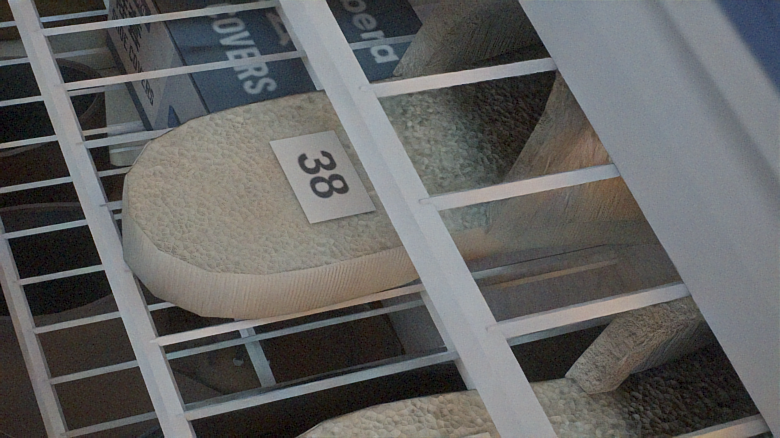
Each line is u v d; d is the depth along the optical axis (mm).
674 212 232
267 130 447
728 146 216
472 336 220
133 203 419
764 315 214
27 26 486
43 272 804
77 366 764
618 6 238
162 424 403
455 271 227
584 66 250
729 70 213
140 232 414
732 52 212
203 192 427
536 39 499
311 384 416
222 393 840
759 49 206
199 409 405
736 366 222
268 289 415
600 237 465
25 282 619
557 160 424
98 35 1235
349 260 420
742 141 213
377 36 649
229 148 439
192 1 642
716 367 426
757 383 218
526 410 213
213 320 860
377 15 658
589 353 405
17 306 611
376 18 657
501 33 484
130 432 830
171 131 439
